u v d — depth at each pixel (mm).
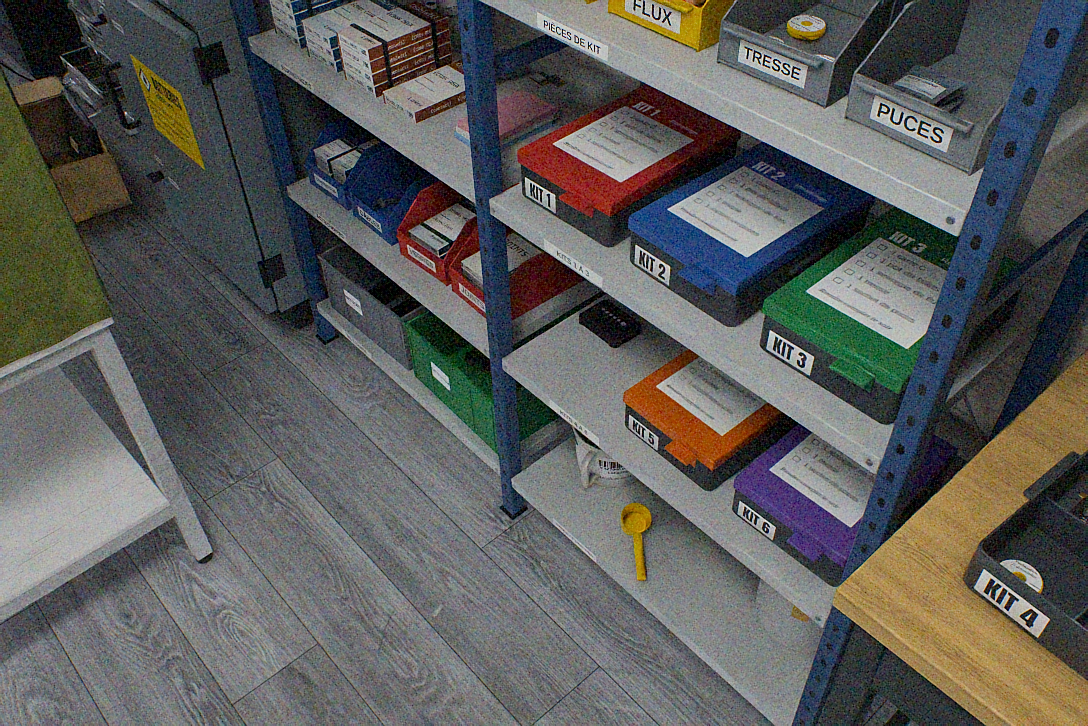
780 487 1468
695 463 1544
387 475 2250
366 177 2102
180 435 2352
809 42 1130
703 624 1802
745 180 1424
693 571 1884
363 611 1994
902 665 986
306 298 2550
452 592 2022
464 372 2282
